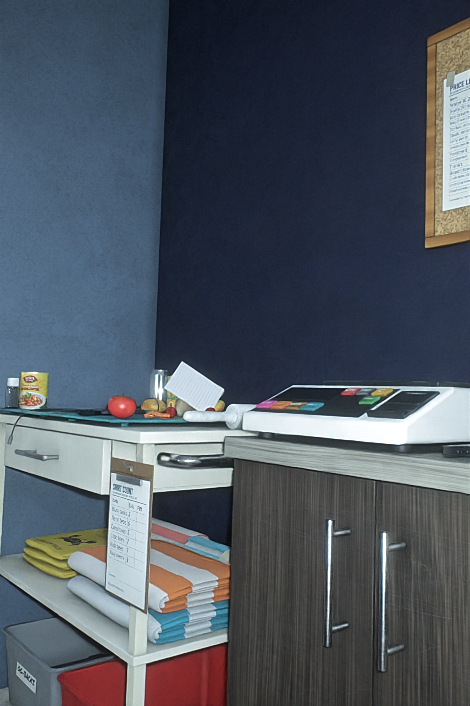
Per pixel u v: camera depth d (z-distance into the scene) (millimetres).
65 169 2016
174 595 1221
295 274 1678
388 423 867
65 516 1976
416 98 1414
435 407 889
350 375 1508
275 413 1051
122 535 1173
